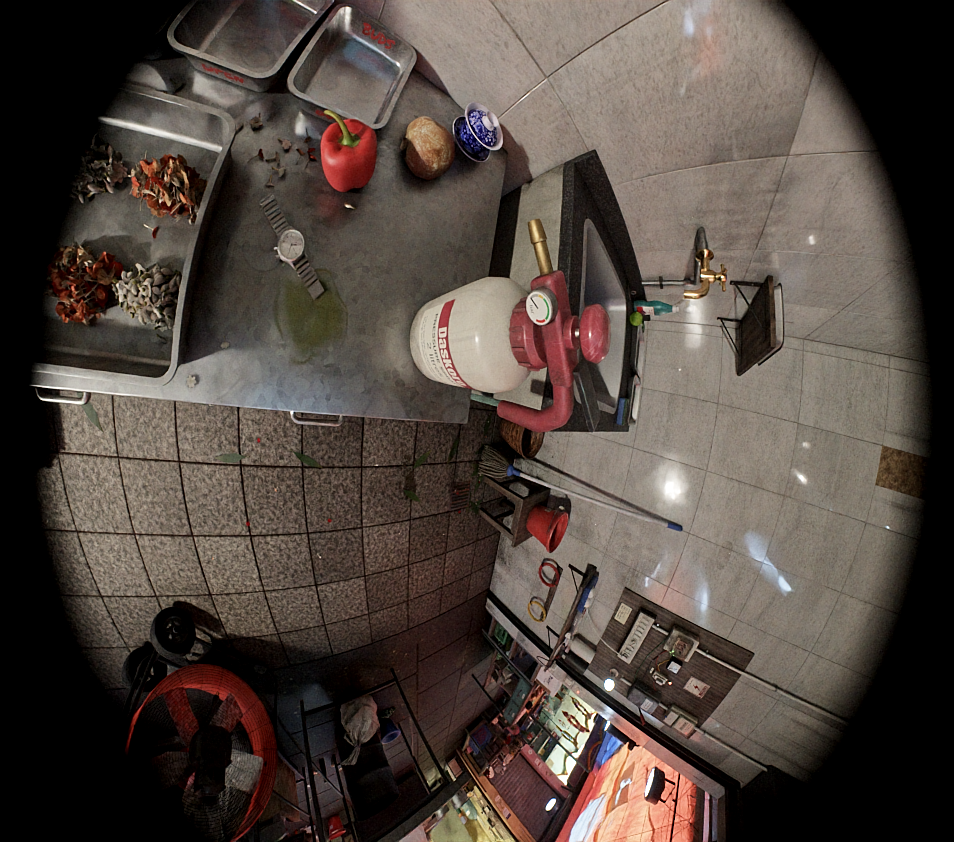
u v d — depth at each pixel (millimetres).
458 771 2180
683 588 724
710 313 648
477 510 1555
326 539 849
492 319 208
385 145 225
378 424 988
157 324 79
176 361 91
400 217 278
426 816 358
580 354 862
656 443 962
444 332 242
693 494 775
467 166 331
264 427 620
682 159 227
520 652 1576
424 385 366
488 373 227
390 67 174
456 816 1653
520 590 1591
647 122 204
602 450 1214
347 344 269
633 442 1067
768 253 246
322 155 146
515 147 371
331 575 870
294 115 125
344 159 156
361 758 722
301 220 185
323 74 121
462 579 1579
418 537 1237
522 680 1478
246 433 565
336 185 183
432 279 340
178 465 350
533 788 1808
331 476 852
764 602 377
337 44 109
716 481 687
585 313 157
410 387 349
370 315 284
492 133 277
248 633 519
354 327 271
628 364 836
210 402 144
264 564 621
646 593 878
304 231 192
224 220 114
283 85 96
